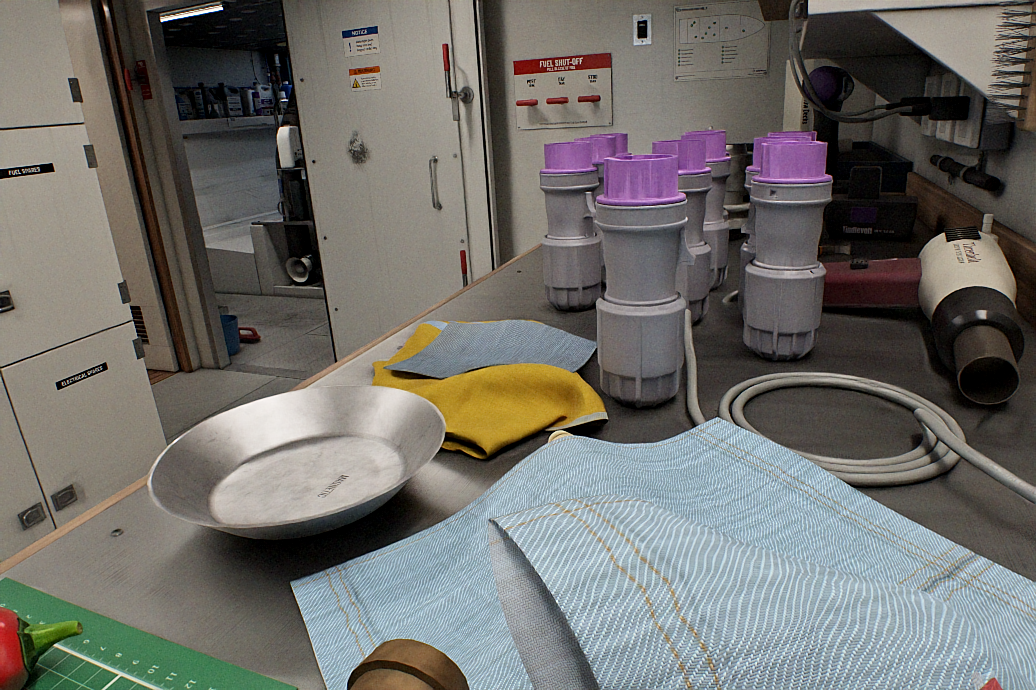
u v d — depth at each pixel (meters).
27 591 0.286
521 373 0.429
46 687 0.233
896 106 0.915
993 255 0.510
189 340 3.116
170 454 0.340
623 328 0.415
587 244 0.628
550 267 0.643
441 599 0.268
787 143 0.484
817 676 0.118
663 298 0.413
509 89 2.168
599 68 2.035
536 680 0.135
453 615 0.254
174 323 3.051
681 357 0.431
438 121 2.149
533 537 0.141
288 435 0.395
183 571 0.302
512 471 0.339
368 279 2.491
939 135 0.826
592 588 0.130
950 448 0.323
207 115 5.121
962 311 0.442
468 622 0.243
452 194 2.220
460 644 0.227
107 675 0.239
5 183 1.456
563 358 0.503
